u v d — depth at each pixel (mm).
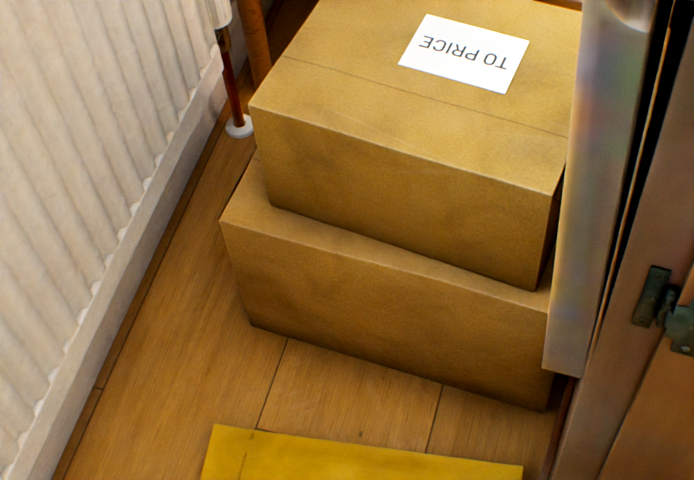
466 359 995
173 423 1058
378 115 807
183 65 1035
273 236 929
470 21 866
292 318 1063
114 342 1121
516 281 869
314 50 856
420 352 1020
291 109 818
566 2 1044
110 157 911
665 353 484
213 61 1102
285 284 1002
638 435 572
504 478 983
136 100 941
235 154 1274
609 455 616
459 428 1035
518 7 873
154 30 948
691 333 457
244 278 1026
